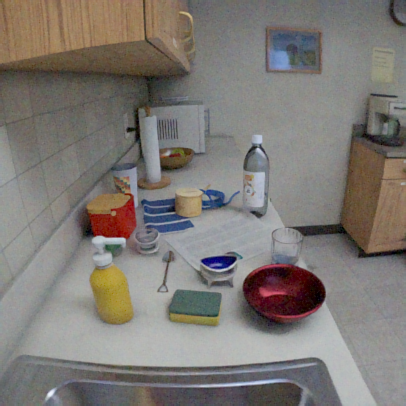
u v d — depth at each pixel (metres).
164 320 0.539
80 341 0.481
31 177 0.584
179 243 0.807
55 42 0.376
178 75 2.066
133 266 0.710
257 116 2.185
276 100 2.136
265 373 0.412
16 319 0.467
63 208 0.743
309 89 2.098
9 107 0.492
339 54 1.984
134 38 0.379
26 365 0.416
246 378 0.407
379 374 1.214
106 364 0.433
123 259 0.740
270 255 0.733
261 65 2.036
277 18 1.895
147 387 0.402
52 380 0.395
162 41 0.423
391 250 2.166
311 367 0.412
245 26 1.924
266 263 0.702
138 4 0.360
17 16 0.358
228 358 0.449
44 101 0.632
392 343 1.374
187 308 0.526
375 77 2.039
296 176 2.370
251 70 2.051
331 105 2.141
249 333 0.499
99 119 1.044
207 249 0.773
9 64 0.405
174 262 0.723
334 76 2.052
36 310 0.543
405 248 2.163
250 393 0.407
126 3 0.359
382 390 1.137
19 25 0.363
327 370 0.401
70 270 0.693
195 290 0.621
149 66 0.963
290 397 0.403
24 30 0.366
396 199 1.889
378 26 1.884
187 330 0.514
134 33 0.376
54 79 0.675
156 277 0.668
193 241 0.814
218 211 0.991
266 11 1.877
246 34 1.948
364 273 1.995
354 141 2.196
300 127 2.214
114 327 0.519
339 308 1.696
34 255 0.575
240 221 0.915
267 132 2.232
